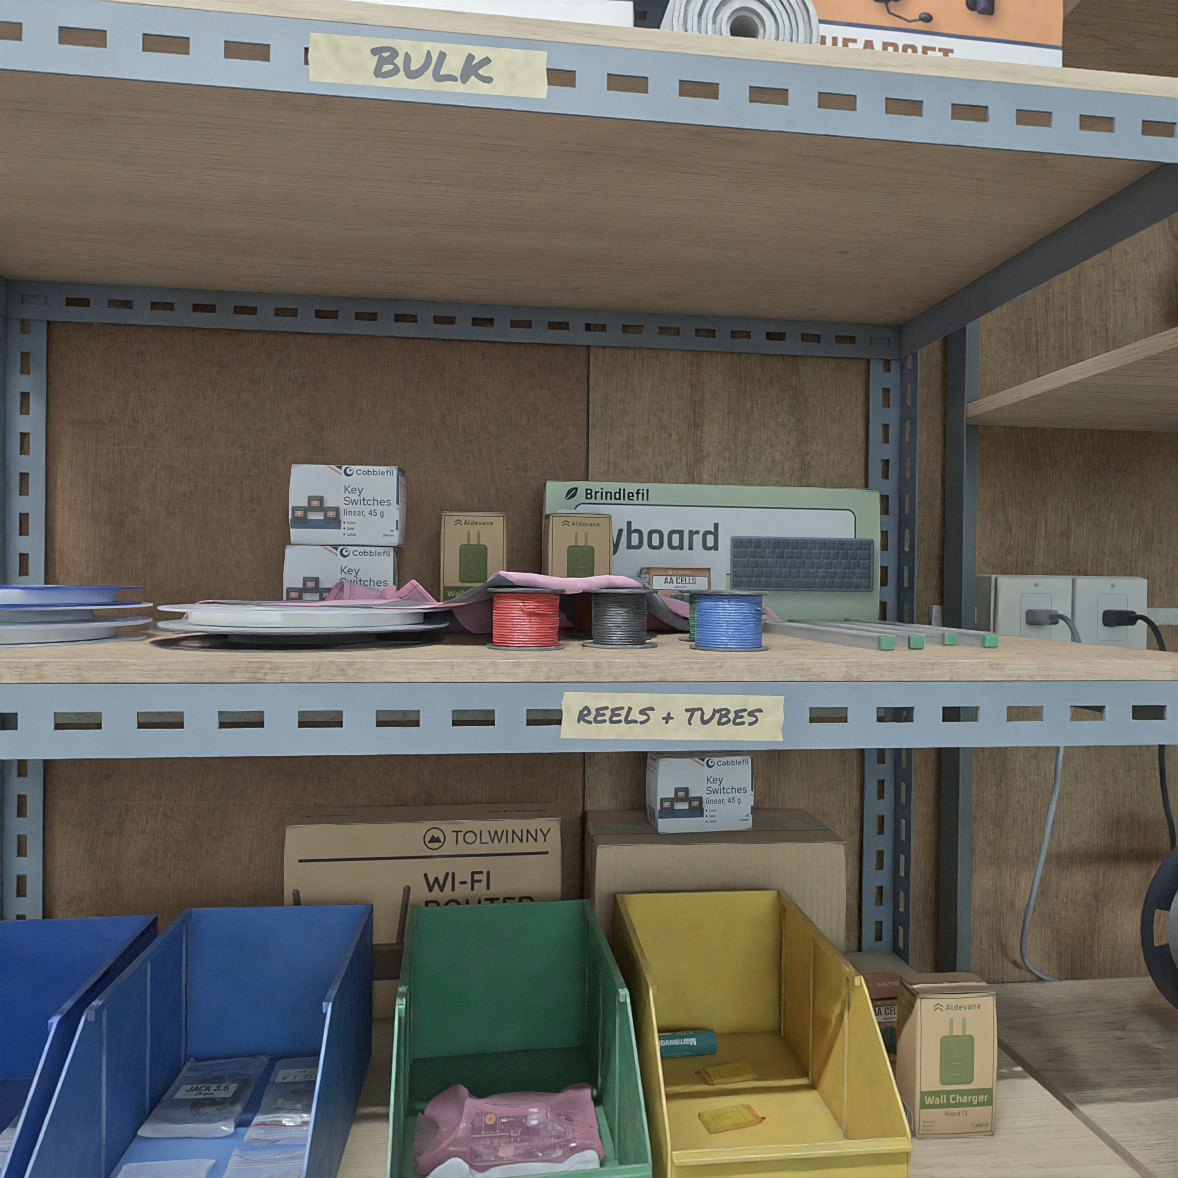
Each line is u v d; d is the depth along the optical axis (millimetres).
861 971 863
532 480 877
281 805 849
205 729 421
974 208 625
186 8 417
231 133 532
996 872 944
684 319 879
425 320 846
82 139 542
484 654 468
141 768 832
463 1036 698
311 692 427
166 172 585
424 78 430
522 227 668
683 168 570
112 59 413
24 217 661
